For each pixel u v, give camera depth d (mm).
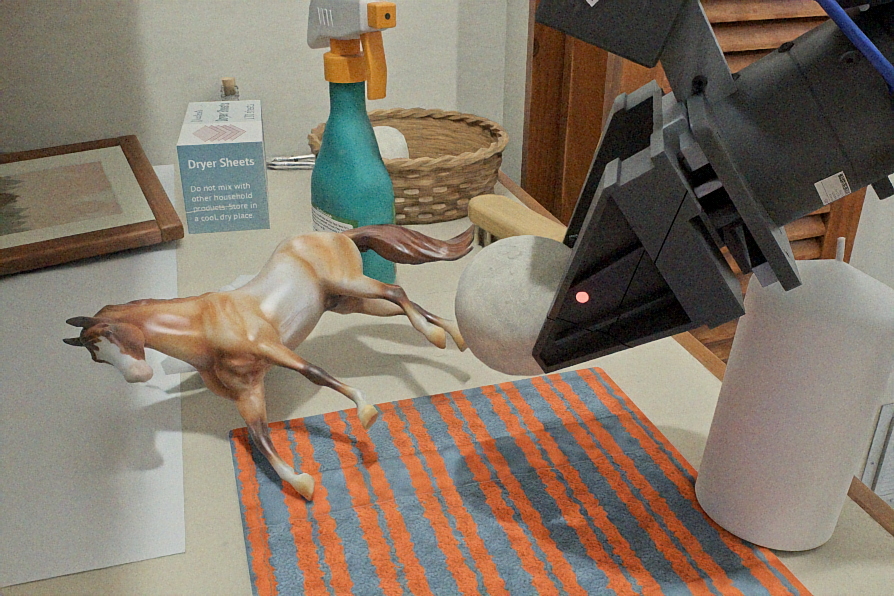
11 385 546
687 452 487
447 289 680
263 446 449
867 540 422
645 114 366
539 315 356
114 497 447
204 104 882
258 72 961
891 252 1363
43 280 690
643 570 397
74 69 905
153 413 518
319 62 976
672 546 411
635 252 320
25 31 876
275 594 383
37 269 709
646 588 387
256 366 466
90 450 484
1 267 682
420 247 544
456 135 931
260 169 769
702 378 560
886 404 1518
